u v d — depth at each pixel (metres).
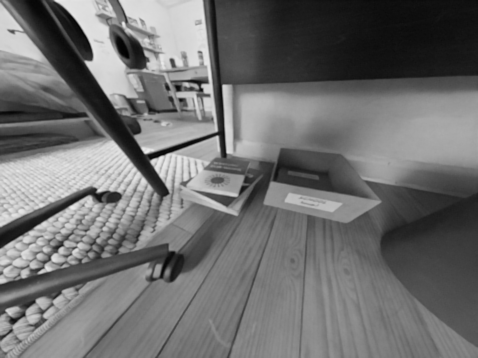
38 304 0.196
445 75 0.258
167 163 0.635
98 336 0.172
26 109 0.728
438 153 0.404
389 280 0.229
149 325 0.181
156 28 2.565
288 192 0.320
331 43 0.288
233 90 0.516
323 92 0.416
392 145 0.436
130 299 0.204
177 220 0.338
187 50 2.973
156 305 0.198
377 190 0.460
